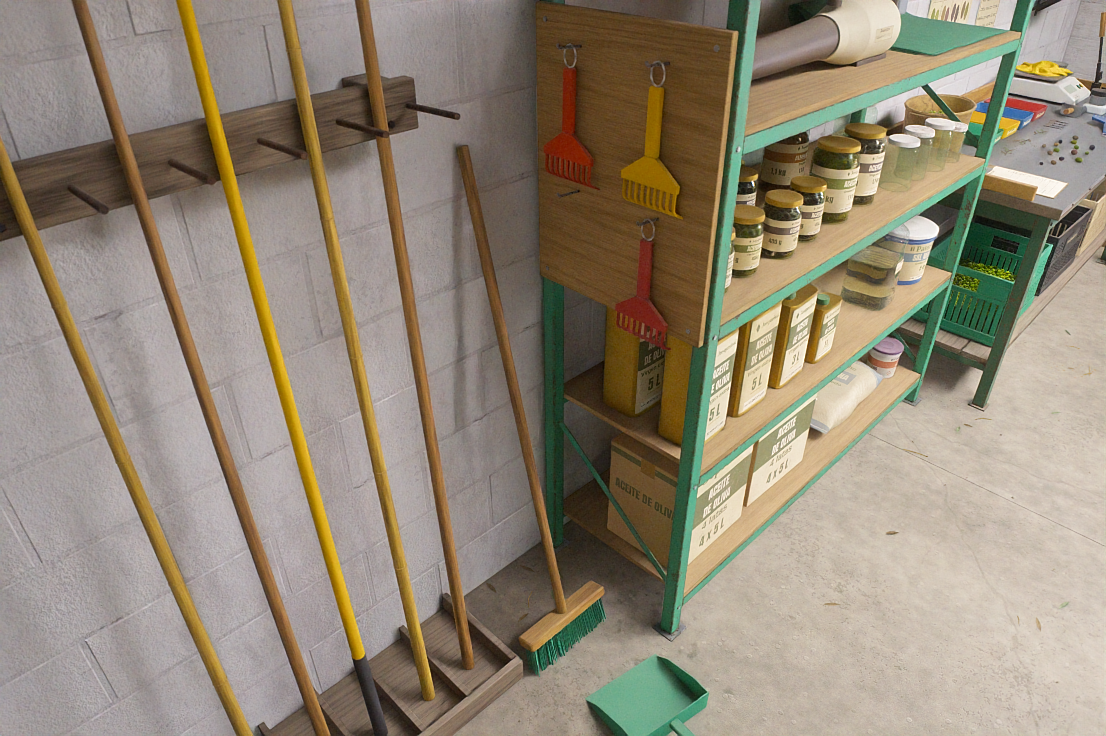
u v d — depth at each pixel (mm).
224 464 1307
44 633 1350
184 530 1482
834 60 1768
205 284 1319
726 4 2026
